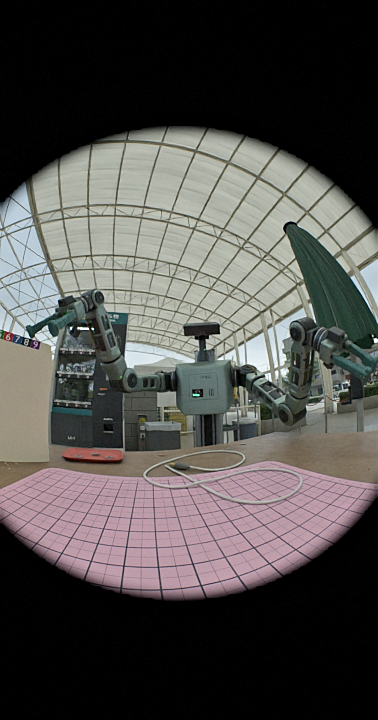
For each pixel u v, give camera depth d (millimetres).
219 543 85
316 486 133
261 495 159
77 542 68
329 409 4955
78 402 1398
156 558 69
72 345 1864
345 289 562
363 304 515
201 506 156
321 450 258
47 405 277
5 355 207
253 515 120
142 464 334
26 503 92
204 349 904
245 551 68
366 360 212
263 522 103
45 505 106
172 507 157
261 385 682
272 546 65
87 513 120
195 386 807
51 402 1287
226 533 99
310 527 68
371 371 183
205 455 402
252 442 489
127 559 63
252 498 157
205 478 247
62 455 285
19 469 167
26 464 198
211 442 902
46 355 284
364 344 634
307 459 239
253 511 128
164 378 853
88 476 225
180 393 823
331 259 659
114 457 362
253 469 249
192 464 335
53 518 89
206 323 900
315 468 189
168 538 97
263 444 439
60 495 140
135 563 60
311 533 60
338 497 88
